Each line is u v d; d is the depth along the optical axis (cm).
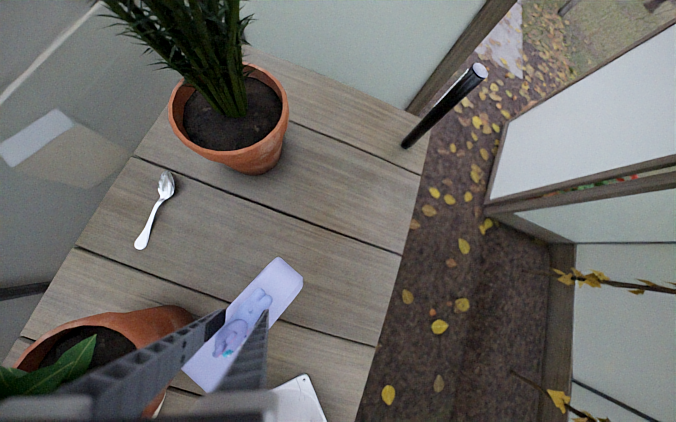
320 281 32.3
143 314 20.6
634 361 81.0
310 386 28.1
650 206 68.2
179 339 9.7
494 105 154.8
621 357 85.0
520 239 125.6
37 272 32.6
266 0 49.2
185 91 22.4
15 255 28.8
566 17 225.6
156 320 20.8
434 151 131.1
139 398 7.0
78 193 34.4
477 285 116.0
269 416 5.2
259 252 31.4
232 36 12.7
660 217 71.4
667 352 73.4
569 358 102.0
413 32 46.0
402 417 92.9
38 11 22.0
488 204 123.3
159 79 41.5
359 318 32.2
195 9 10.4
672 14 348.5
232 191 32.6
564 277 91.5
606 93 84.2
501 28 184.9
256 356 9.1
